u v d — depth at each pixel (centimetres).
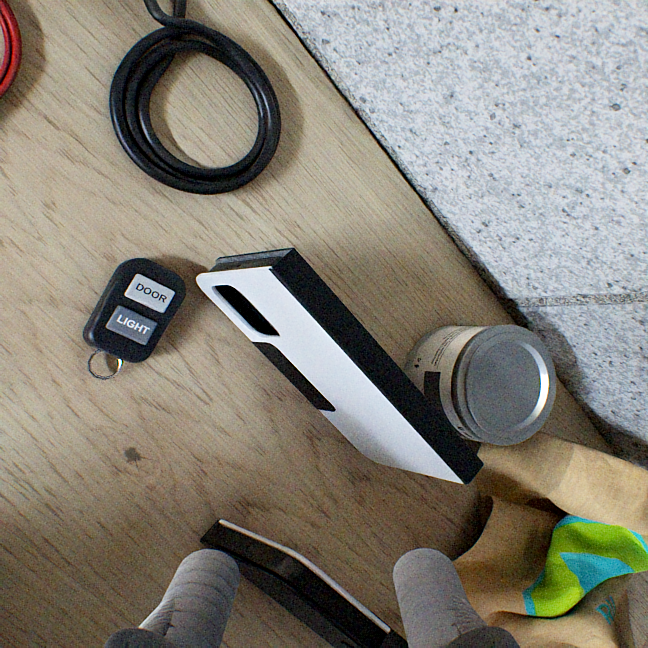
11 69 37.2
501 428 47.9
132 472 40.7
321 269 47.0
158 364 41.6
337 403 43.7
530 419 49.2
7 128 37.7
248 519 44.2
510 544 52.2
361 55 44.5
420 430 39.9
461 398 46.1
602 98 37.0
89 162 39.8
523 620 50.3
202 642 14.4
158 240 41.6
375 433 43.9
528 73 38.5
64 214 39.1
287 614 45.5
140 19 41.3
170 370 41.9
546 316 53.0
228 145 43.9
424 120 45.4
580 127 39.1
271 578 36.4
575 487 50.9
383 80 44.9
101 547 39.8
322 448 46.9
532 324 54.7
